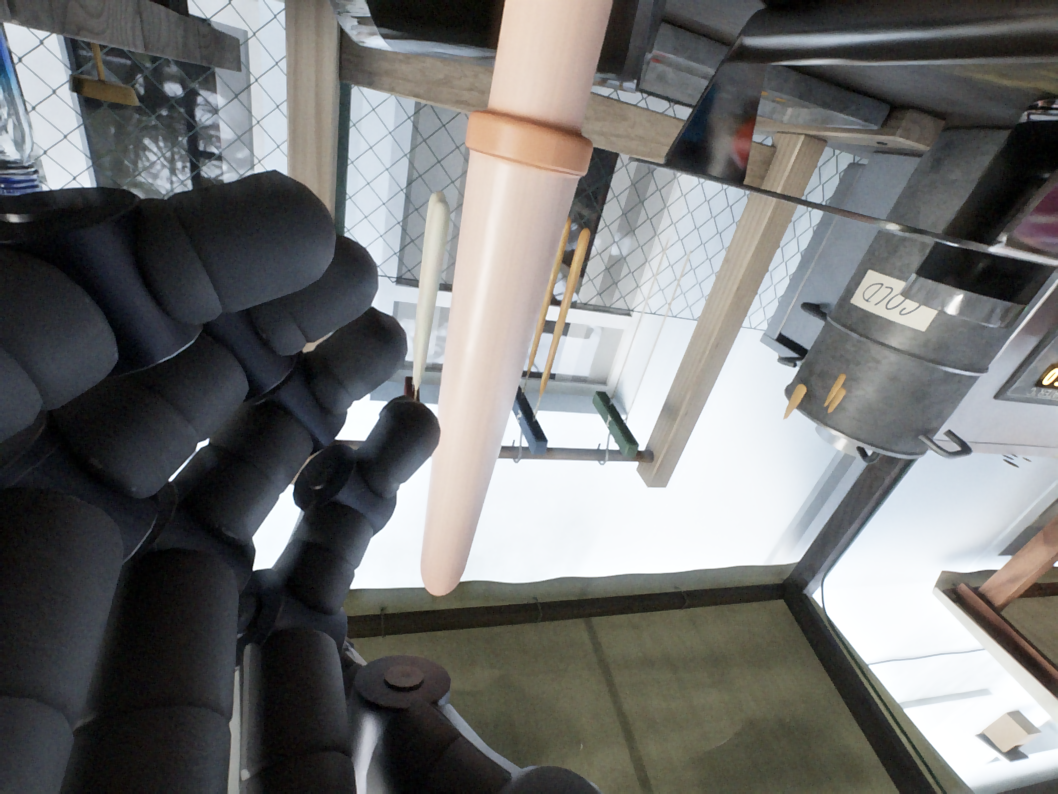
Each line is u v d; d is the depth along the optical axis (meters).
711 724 1.205
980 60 0.190
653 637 1.370
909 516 1.681
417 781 0.065
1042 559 1.646
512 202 0.132
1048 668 1.600
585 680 1.215
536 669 1.208
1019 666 1.618
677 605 1.456
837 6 0.223
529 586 1.327
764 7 0.260
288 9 0.346
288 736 0.060
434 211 0.432
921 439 0.472
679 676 1.288
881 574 1.863
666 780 1.076
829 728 1.298
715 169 0.301
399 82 0.407
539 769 0.063
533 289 0.149
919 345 0.447
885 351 0.464
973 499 1.725
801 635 1.515
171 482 0.066
